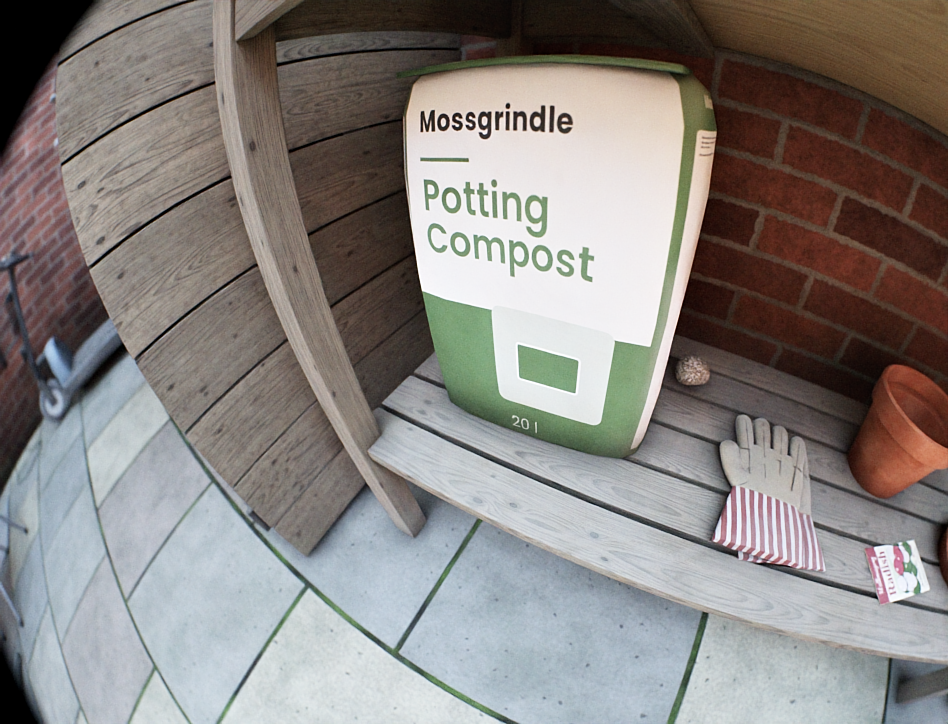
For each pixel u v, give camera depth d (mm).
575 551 393
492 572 617
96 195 107
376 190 484
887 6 66
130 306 197
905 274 442
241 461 402
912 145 316
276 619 485
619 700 475
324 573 568
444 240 337
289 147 316
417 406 524
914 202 367
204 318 300
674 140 219
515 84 219
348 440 442
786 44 217
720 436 519
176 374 279
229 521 595
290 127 302
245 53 126
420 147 279
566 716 454
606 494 445
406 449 470
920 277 430
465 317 395
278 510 486
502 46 414
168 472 635
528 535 402
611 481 459
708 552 396
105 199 121
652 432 517
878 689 432
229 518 599
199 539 545
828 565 378
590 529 412
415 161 291
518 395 449
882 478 418
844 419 560
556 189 267
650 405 416
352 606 537
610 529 413
